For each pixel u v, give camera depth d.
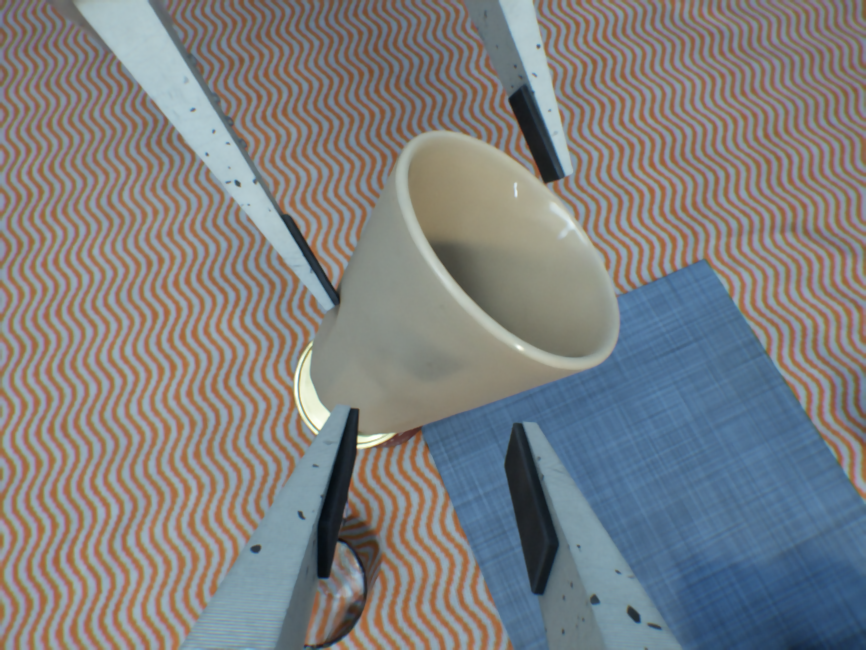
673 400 0.375
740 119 0.445
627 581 0.063
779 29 0.472
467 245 0.177
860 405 0.372
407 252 0.106
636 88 0.457
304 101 0.462
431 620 0.338
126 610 0.345
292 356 0.393
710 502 0.354
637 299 0.398
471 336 0.106
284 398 0.384
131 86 0.472
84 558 0.355
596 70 0.464
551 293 0.164
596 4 0.486
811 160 0.432
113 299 0.411
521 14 0.135
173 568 0.352
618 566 0.065
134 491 0.367
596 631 0.056
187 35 0.488
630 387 0.378
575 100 0.455
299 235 0.139
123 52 0.116
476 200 0.163
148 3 0.115
